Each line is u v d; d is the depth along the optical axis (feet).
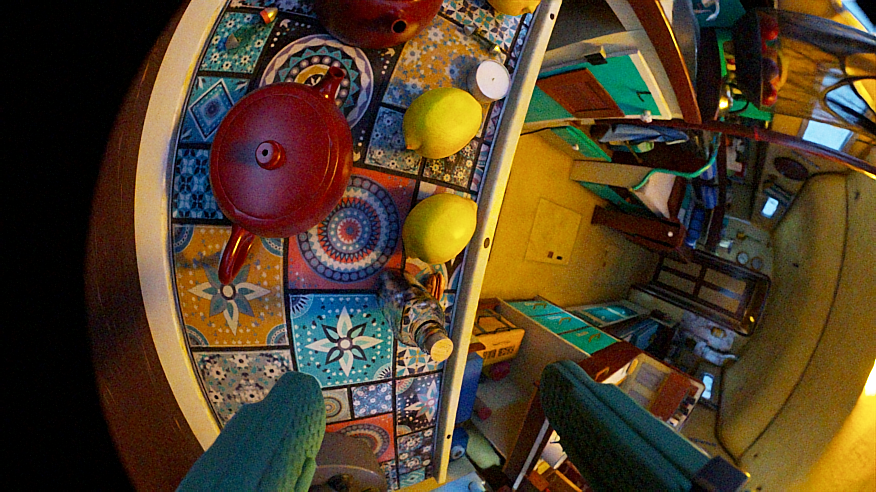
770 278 5.997
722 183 4.859
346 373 0.627
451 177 0.666
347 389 0.645
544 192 4.768
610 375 2.958
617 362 3.356
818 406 1.674
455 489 0.809
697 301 10.321
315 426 0.200
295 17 0.204
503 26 0.539
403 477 0.943
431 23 0.418
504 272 4.802
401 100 0.482
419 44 0.433
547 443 2.351
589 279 7.273
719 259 7.435
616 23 1.062
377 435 0.770
